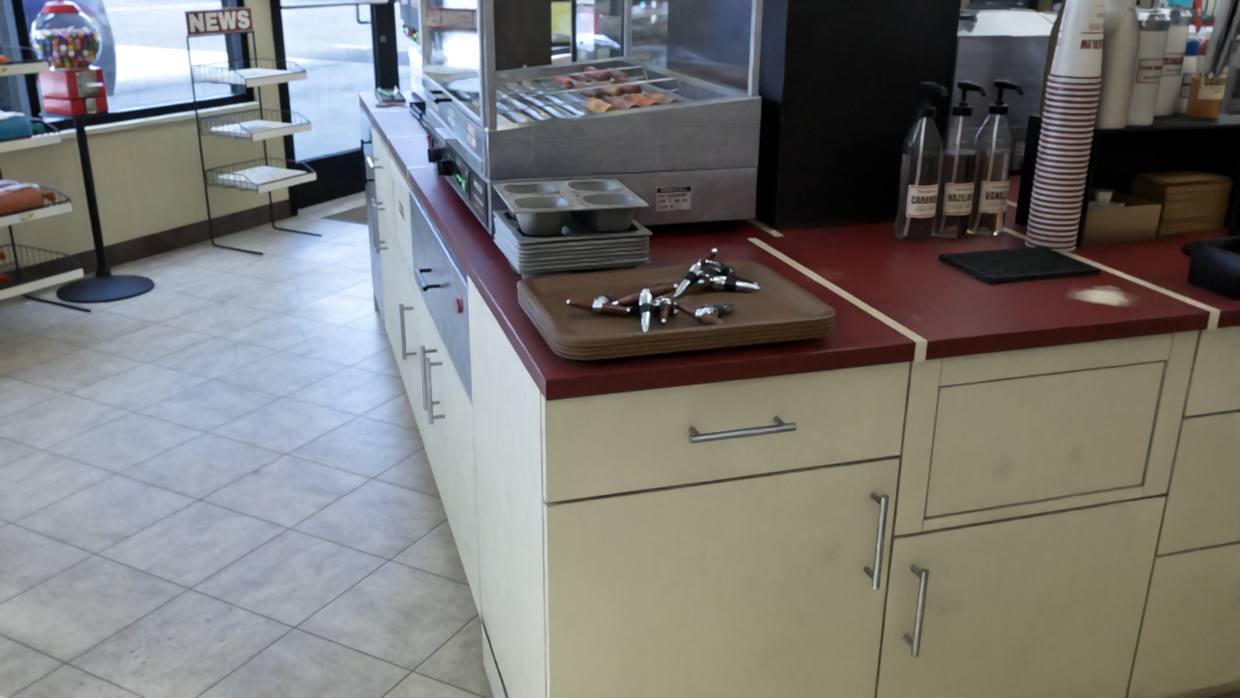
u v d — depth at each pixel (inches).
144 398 140.48
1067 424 68.61
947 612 70.76
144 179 199.84
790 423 60.75
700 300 65.57
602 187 75.96
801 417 62.36
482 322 73.46
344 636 92.76
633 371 57.43
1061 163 78.64
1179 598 76.83
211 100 211.09
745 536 64.00
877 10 82.51
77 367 150.42
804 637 67.91
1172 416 70.86
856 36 82.71
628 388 57.63
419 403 119.02
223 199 216.81
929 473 66.73
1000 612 72.16
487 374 73.52
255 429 131.89
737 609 65.64
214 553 105.12
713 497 62.43
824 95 83.55
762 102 85.97
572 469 59.13
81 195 189.13
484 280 72.55
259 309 174.86
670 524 62.18
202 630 93.37
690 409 60.04
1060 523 71.06
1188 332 68.85
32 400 139.52
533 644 66.59
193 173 209.30
